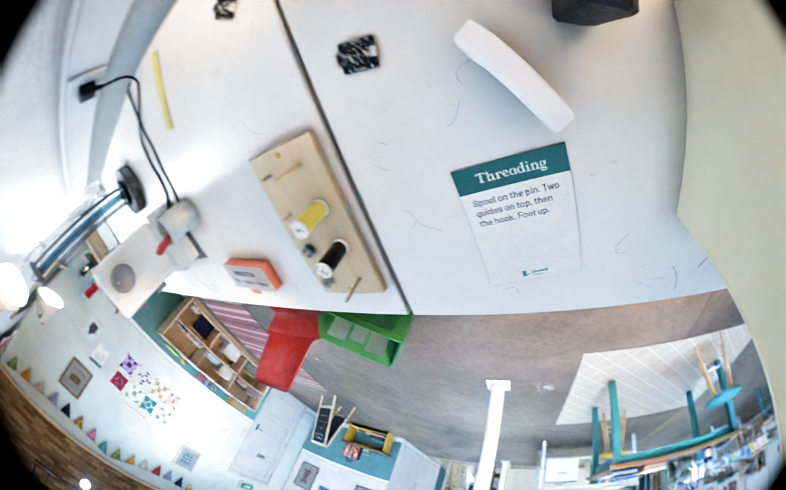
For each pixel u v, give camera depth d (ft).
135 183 1.638
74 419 3.440
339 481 12.713
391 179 1.005
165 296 9.407
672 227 0.716
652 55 0.433
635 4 0.231
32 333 2.764
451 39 0.640
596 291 1.020
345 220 1.139
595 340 4.510
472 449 12.683
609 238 0.856
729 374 2.416
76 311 5.097
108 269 1.142
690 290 0.816
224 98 0.957
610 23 0.439
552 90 0.489
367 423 14.182
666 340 3.890
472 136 0.816
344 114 0.889
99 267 1.078
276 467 12.778
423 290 1.335
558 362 5.272
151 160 1.412
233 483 9.663
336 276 1.400
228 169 1.223
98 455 3.709
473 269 1.158
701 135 0.430
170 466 6.889
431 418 9.996
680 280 0.816
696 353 3.552
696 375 4.184
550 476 7.936
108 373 5.884
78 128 0.869
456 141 0.843
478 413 8.356
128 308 1.260
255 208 1.342
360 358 7.783
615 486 5.832
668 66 0.424
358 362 8.039
